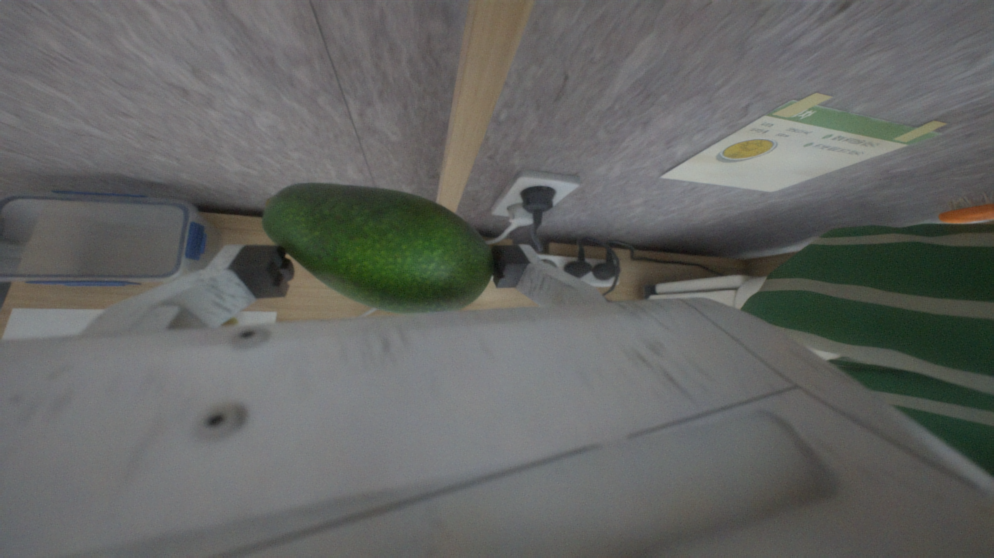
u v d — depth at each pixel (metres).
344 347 0.053
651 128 0.219
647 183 0.308
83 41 0.162
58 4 0.142
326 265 0.081
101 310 0.364
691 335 0.070
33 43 0.164
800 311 0.112
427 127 0.227
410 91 0.190
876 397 0.057
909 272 0.093
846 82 0.171
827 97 0.182
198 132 0.244
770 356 0.067
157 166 0.308
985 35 0.141
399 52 0.162
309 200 0.084
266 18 0.145
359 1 0.136
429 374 0.051
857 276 0.103
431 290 0.084
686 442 0.050
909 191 0.305
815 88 0.176
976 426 0.082
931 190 0.301
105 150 0.279
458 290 0.089
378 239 0.076
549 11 0.137
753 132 0.217
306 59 0.168
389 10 0.139
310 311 0.412
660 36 0.147
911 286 0.091
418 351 0.055
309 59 0.168
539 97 0.191
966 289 0.082
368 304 0.091
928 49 0.149
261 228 0.421
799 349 0.067
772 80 0.172
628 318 0.071
